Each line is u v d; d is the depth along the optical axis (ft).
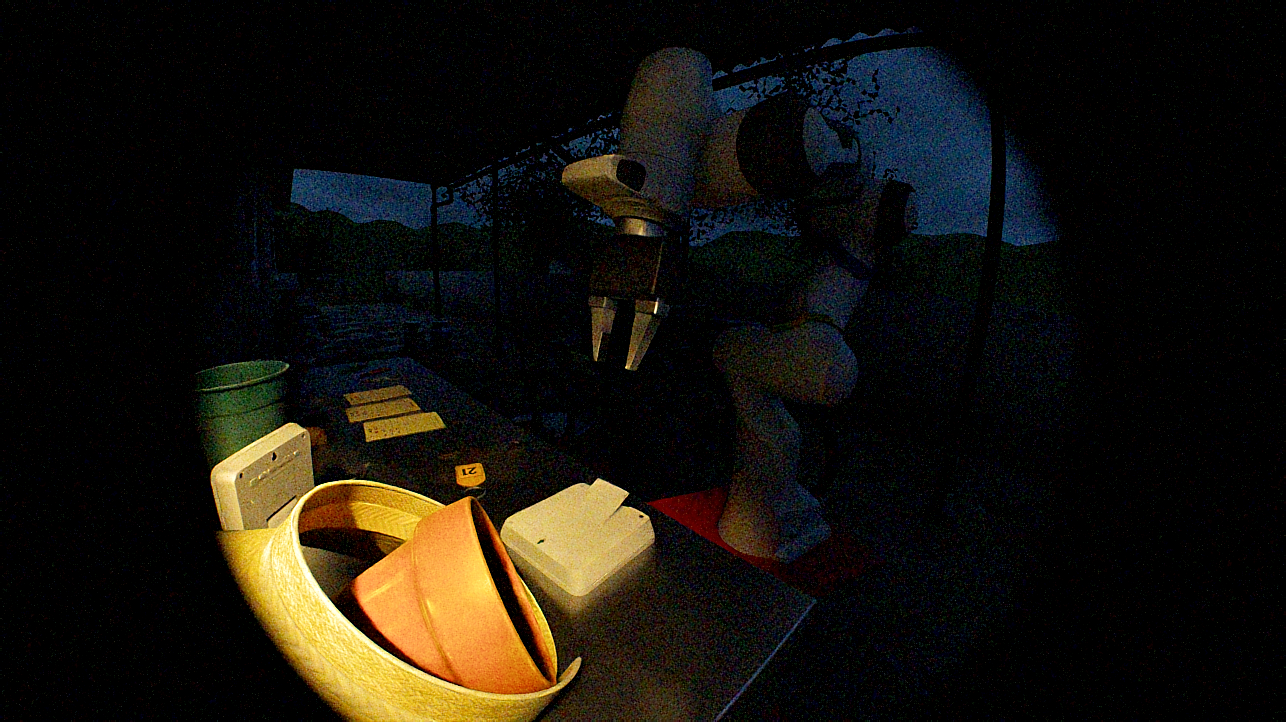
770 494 2.147
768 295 12.101
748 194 1.313
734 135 1.203
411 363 4.012
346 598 0.691
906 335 9.505
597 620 1.091
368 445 2.096
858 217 2.094
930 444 9.407
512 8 6.692
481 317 27.870
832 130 1.275
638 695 0.870
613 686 0.891
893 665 3.645
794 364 1.876
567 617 1.095
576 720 0.801
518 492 1.740
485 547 1.038
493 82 9.920
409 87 9.614
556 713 0.813
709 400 7.335
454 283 30.874
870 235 2.121
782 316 11.876
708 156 1.297
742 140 1.174
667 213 1.204
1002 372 8.062
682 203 1.207
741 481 2.225
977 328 5.524
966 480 7.645
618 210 1.234
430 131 13.808
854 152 1.482
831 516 6.456
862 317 10.228
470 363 16.226
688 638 1.040
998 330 8.014
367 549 1.040
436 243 22.160
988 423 8.394
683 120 1.150
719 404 12.210
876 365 10.144
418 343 17.806
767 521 2.161
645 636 1.043
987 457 8.474
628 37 7.859
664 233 1.258
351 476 1.736
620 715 0.819
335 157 16.047
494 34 7.607
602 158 1.029
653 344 15.968
